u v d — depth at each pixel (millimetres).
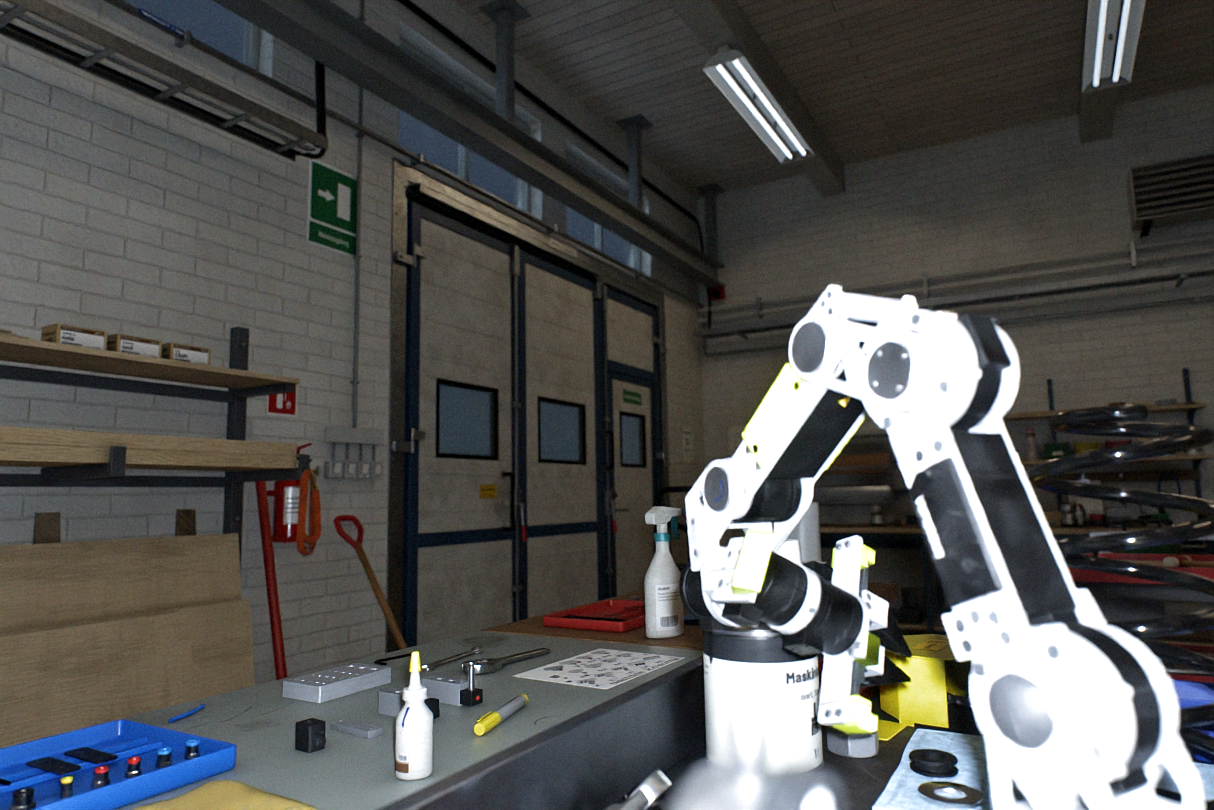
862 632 630
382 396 3765
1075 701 377
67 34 2410
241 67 3146
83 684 2275
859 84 5456
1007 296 5893
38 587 2339
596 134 5849
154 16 2837
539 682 1173
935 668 843
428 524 3983
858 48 5014
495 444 4518
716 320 7201
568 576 5077
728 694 720
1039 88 5556
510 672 1244
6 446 2045
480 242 4525
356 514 3570
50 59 2585
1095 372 5734
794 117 5450
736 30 4461
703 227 7444
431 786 481
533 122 5192
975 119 6003
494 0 4464
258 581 3109
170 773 754
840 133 6195
